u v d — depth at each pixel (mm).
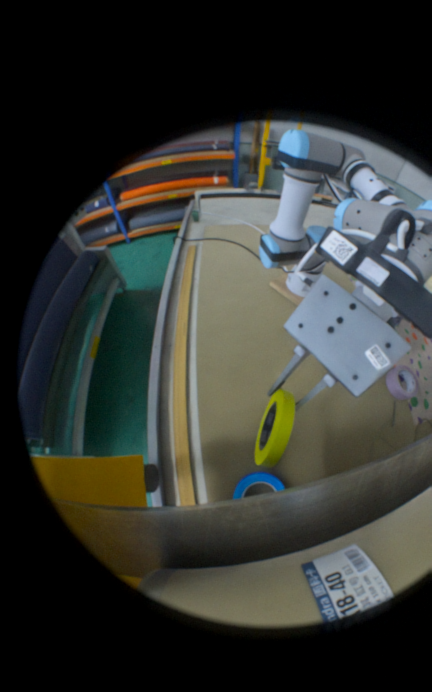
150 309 1486
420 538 88
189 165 1546
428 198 1537
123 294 1526
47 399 605
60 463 108
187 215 752
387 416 456
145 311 1471
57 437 910
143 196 1453
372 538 108
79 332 1290
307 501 120
